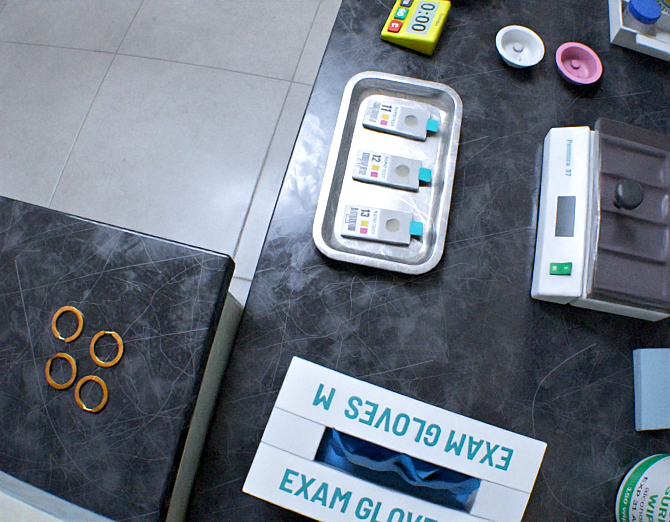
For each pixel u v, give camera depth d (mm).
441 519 440
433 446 456
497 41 617
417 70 631
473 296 561
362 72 606
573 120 614
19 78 1645
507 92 623
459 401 534
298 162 602
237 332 556
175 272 479
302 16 1674
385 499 445
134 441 440
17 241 489
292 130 1565
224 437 528
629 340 546
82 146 1568
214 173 1534
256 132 1565
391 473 473
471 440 457
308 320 557
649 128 611
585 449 518
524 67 627
